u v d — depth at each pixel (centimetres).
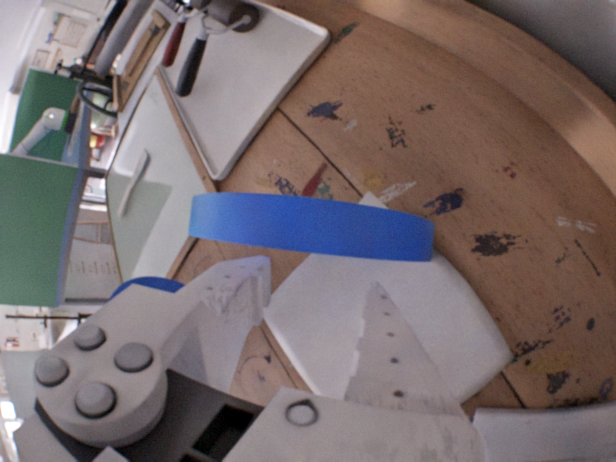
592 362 10.4
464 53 16.3
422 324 18.3
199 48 34.2
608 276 10.7
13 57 235.1
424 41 19.6
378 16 21.9
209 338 5.6
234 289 7.9
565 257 13.0
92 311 221.1
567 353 11.8
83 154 119.9
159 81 49.2
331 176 24.0
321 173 24.5
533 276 14.2
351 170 22.9
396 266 19.9
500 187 16.1
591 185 11.9
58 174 105.4
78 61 371.6
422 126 19.6
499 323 15.2
